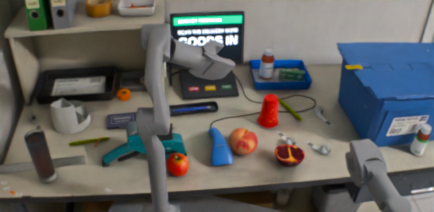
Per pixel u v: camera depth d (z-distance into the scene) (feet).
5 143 4.534
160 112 3.006
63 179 4.034
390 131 4.431
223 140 4.332
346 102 5.013
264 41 5.735
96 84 5.355
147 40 3.252
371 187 3.331
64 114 4.400
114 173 4.150
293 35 5.733
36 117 4.788
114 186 4.012
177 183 4.094
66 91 5.205
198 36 5.113
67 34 5.162
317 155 4.501
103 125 4.736
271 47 5.813
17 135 4.511
